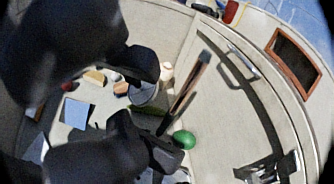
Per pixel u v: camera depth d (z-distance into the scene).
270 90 0.117
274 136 0.102
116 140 0.137
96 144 0.102
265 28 0.379
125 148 0.133
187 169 0.333
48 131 0.209
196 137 0.354
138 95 0.350
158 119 0.448
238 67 0.197
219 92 0.275
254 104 0.163
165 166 0.180
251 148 0.148
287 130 0.070
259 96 0.141
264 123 0.132
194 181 0.302
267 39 0.380
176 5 0.378
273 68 0.111
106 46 0.071
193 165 0.337
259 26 0.424
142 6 0.363
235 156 0.183
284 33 0.241
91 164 0.074
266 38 0.386
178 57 0.579
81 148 0.080
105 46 0.069
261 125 0.138
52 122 0.240
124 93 0.467
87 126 0.314
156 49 0.533
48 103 0.270
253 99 0.167
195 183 0.296
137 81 0.293
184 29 0.470
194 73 0.182
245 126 0.178
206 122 0.316
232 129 0.213
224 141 0.230
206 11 0.414
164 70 0.462
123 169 0.108
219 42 0.258
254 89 0.154
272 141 0.103
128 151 0.132
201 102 0.355
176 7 0.385
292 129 0.061
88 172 0.065
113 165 0.097
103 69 0.534
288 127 0.070
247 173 0.134
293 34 0.179
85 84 0.426
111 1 0.064
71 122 0.286
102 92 0.437
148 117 0.439
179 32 0.480
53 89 0.059
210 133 0.289
